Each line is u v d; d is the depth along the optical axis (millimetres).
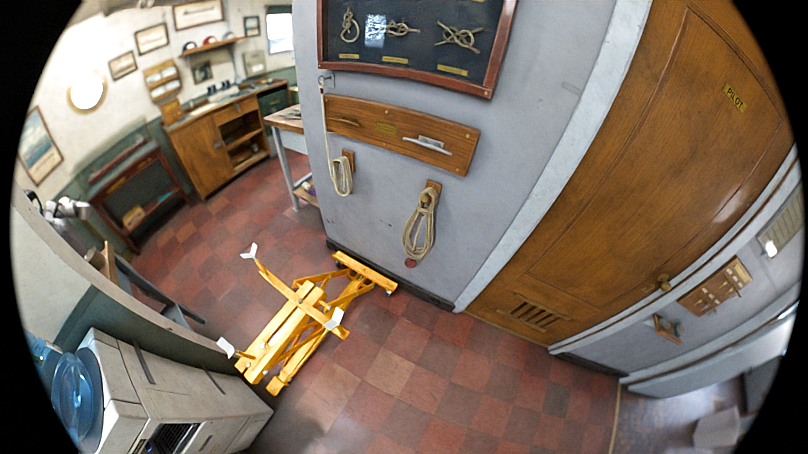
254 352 625
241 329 1046
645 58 216
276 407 799
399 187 859
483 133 559
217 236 1471
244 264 1355
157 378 285
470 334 1247
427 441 795
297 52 607
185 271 1190
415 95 572
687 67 146
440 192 779
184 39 874
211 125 1409
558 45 309
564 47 304
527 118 469
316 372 986
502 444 771
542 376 1051
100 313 188
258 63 1748
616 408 798
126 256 1034
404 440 793
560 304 892
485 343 1210
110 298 227
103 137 590
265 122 1147
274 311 1178
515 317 1143
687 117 215
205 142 1433
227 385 644
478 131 541
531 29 314
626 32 191
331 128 765
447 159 638
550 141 474
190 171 1397
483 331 1265
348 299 1031
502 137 539
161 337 411
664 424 539
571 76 341
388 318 1273
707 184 245
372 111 638
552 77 368
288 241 1557
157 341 392
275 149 2332
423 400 956
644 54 211
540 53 344
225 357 758
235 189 1891
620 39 211
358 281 1326
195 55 1083
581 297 794
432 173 740
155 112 1015
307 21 500
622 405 802
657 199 391
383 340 1174
